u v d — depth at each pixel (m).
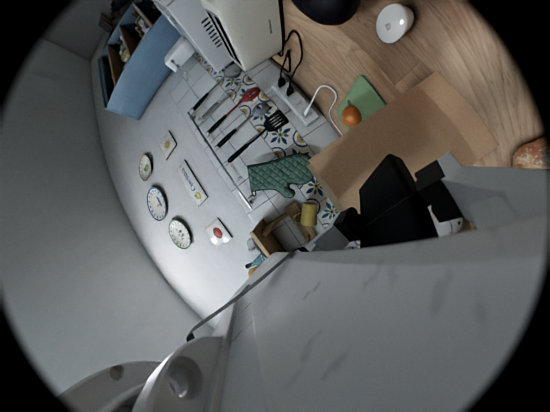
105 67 0.395
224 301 0.835
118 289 0.579
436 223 0.146
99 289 0.463
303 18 0.152
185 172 0.639
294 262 0.052
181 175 0.649
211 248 0.725
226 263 0.727
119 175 0.835
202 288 0.854
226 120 0.531
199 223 0.702
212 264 0.757
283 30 0.217
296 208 0.542
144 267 0.860
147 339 0.531
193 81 0.509
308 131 0.477
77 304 0.299
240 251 0.683
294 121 0.478
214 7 0.117
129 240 0.853
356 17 0.088
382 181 0.054
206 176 0.626
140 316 0.601
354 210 0.070
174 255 0.837
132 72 0.360
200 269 0.799
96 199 0.693
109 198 0.815
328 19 0.080
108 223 0.733
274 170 0.476
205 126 0.557
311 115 0.432
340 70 0.215
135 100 0.506
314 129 0.470
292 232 0.587
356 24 0.099
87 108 0.704
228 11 0.129
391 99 0.163
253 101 0.486
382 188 0.053
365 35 0.105
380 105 0.192
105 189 0.800
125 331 0.452
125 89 0.405
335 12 0.067
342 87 0.255
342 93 0.272
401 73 0.111
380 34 0.075
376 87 0.173
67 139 0.495
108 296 0.492
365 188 0.072
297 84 0.425
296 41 0.232
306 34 0.189
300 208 0.556
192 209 0.692
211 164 0.606
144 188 0.766
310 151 0.493
